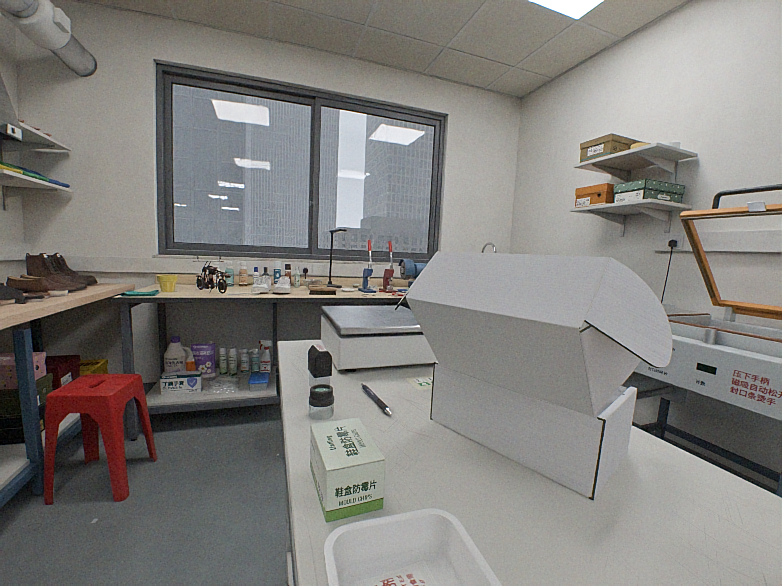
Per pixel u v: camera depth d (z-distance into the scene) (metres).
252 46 2.331
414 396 0.649
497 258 0.425
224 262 2.316
